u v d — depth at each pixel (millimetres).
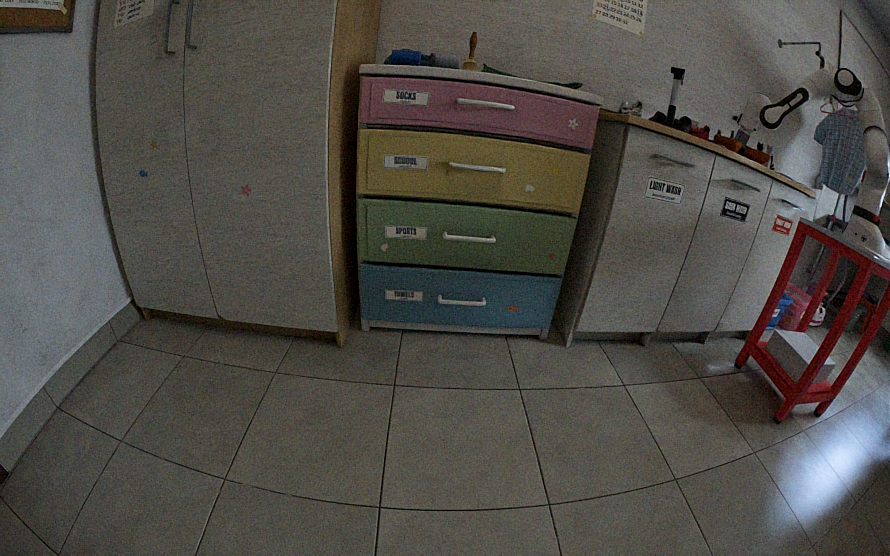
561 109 851
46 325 489
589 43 1126
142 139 658
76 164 568
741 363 1136
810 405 907
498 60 1159
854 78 493
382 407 885
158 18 495
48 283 502
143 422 611
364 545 528
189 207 785
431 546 550
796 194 956
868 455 579
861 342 680
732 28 1034
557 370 1109
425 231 1001
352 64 840
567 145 980
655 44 1116
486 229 1012
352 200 1102
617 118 874
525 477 728
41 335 464
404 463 733
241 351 974
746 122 993
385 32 1072
